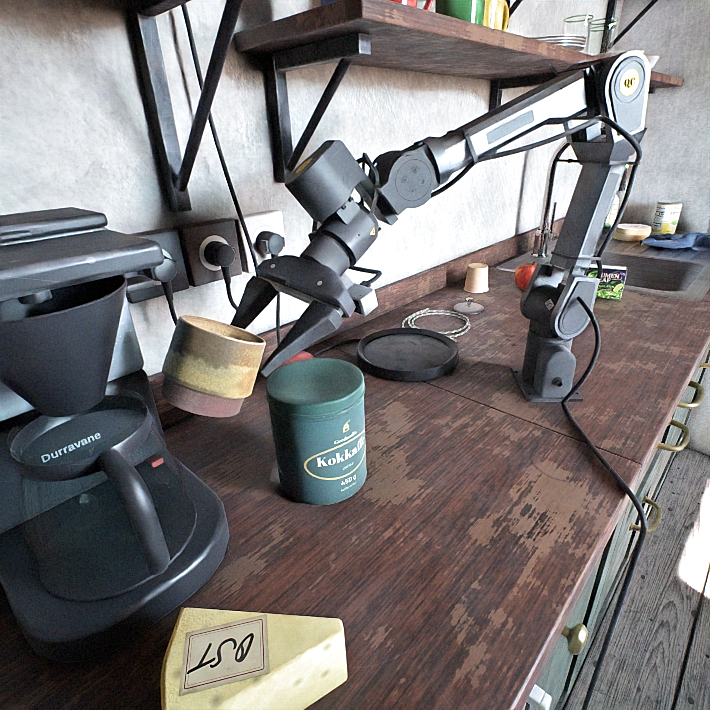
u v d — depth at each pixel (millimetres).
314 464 468
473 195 1191
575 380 716
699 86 1512
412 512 479
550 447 568
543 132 1393
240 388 431
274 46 597
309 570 420
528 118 508
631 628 1247
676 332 865
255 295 512
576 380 716
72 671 347
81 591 361
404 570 416
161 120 557
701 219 1629
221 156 616
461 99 1038
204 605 392
